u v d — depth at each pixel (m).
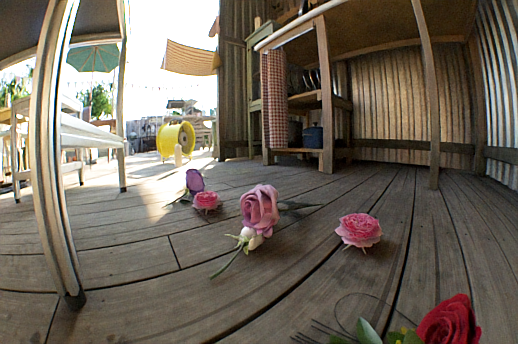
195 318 0.171
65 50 0.113
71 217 0.359
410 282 0.166
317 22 0.966
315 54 1.510
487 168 0.419
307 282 0.231
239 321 0.173
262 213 0.337
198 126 6.489
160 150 2.079
